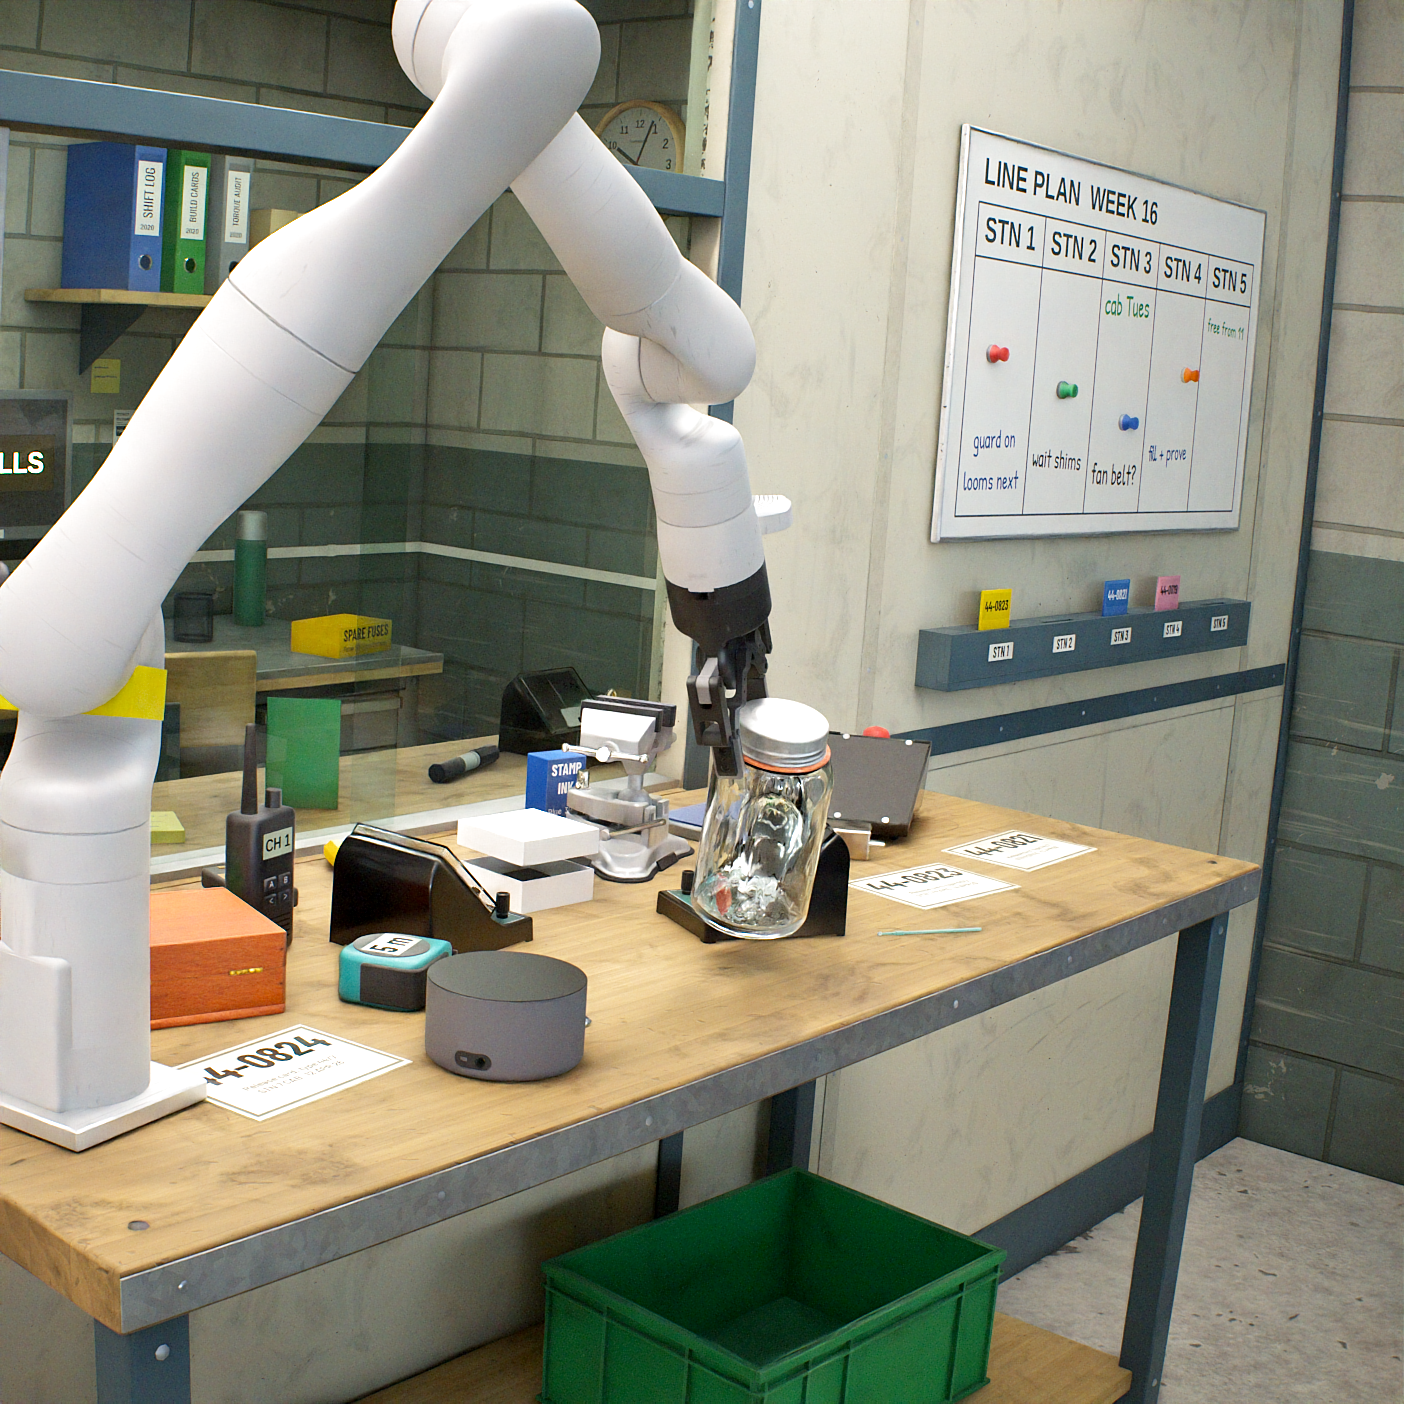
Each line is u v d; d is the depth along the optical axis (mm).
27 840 1113
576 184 1173
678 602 1421
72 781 1115
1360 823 3498
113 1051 1147
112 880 1129
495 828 1705
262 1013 1375
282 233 1059
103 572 1072
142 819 1146
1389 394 3389
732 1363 1772
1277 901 3618
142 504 1067
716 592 1402
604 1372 1900
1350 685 3489
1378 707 3457
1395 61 3312
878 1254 2149
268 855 1494
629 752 1782
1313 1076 3595
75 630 1076
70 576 1072
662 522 1393
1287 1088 3632
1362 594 3459
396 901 1511
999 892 1860
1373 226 3375
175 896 1441
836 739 2112
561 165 1166
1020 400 2625
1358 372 3423
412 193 1041
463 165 1045
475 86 1023
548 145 1159
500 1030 1277
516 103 1038
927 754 2087
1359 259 3399
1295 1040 3614
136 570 1074
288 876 1519
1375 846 3482
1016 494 2654
